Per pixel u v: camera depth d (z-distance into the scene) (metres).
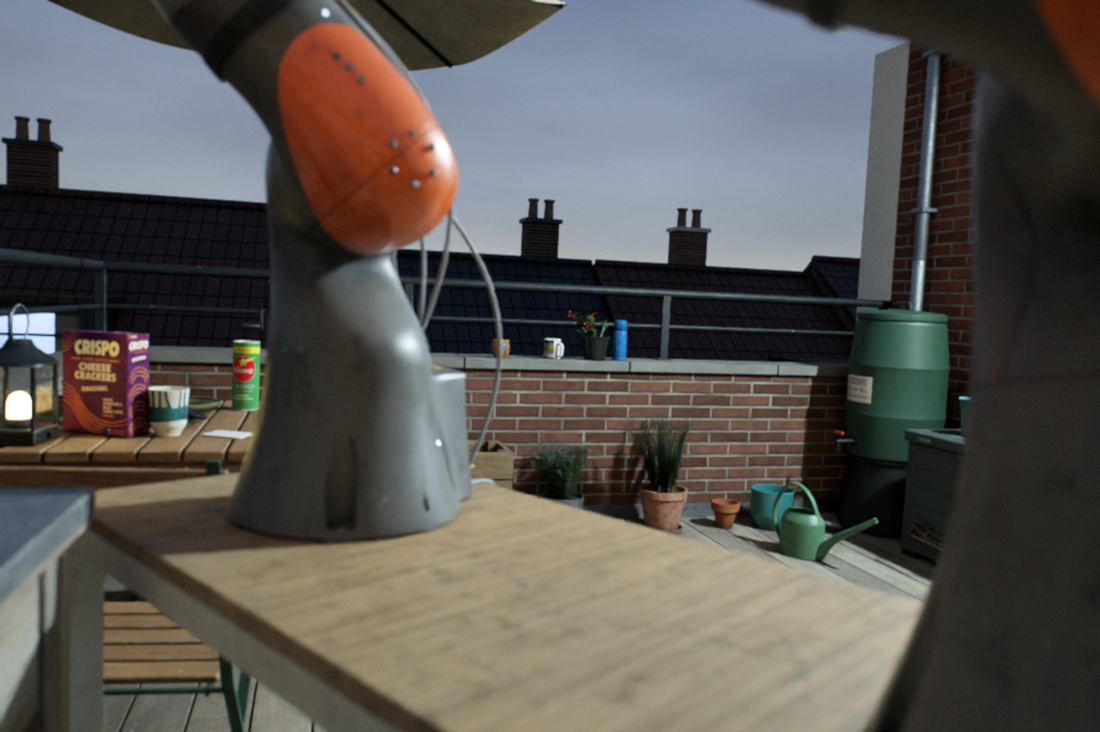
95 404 1.720
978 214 0.454
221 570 0.696
